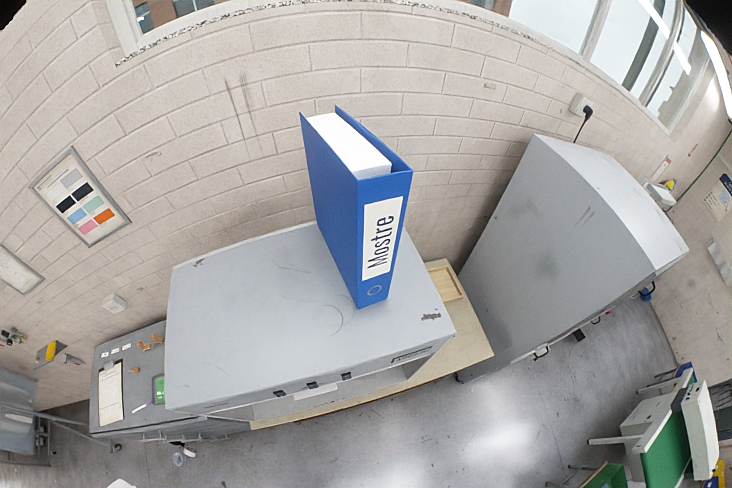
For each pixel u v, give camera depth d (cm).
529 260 81.7
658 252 36.1
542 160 58.4
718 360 99.0
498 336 115.2
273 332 51.2
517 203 77.9
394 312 53.1
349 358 48.9
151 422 78.7
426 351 57.3
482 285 119.0
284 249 60.6
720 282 90.2
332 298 54.5
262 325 51.9
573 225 56.7
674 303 172.2
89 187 39.0
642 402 137.8
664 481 68.5
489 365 128.7
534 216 71.9
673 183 84.2
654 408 112.4
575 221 55.4
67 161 28.9
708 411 57.9
